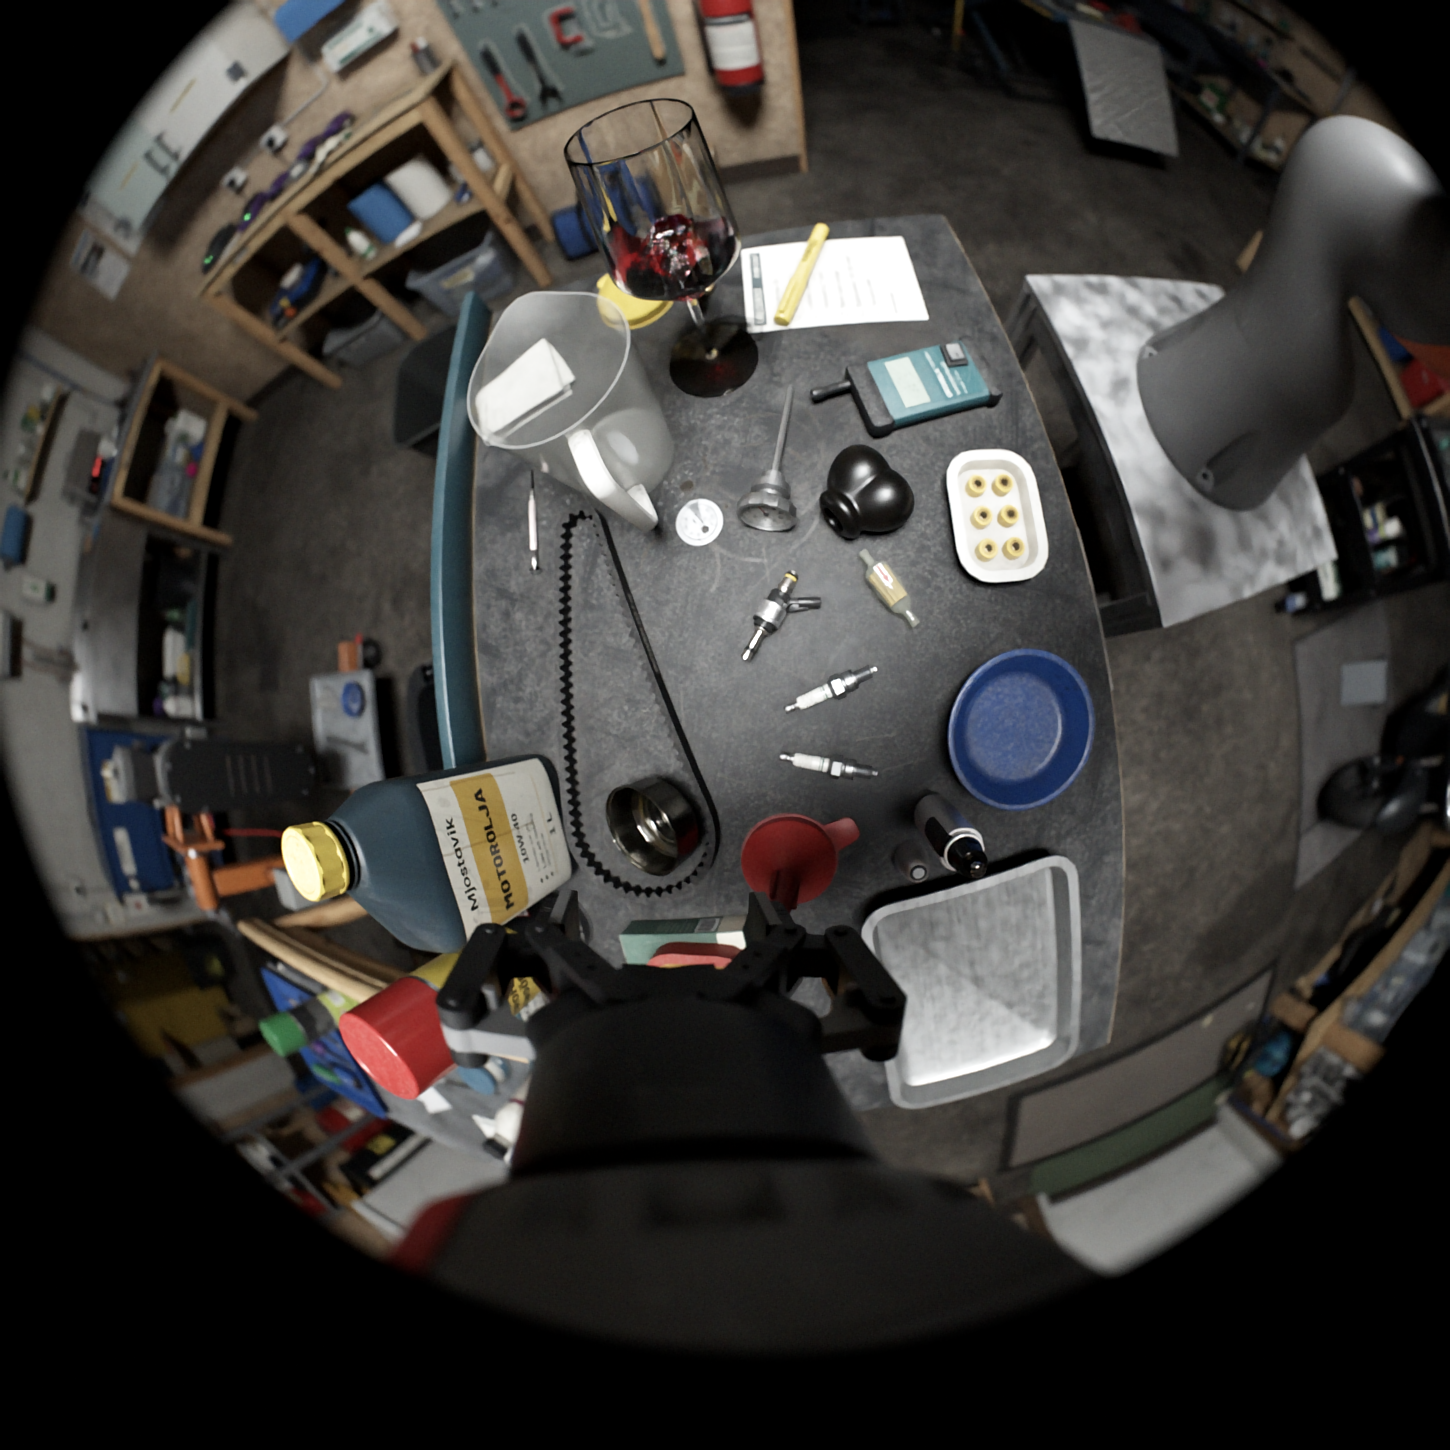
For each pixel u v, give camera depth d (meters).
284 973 0.434
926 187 1.489
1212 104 1.231
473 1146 0.342
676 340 0.442
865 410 0.384
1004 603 0.361
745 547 0.394
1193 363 0.346
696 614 0.389
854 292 0.430
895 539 0.381
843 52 1.826
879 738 0.354
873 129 1.602
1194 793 0.995
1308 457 1.099
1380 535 0.592
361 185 1.043
